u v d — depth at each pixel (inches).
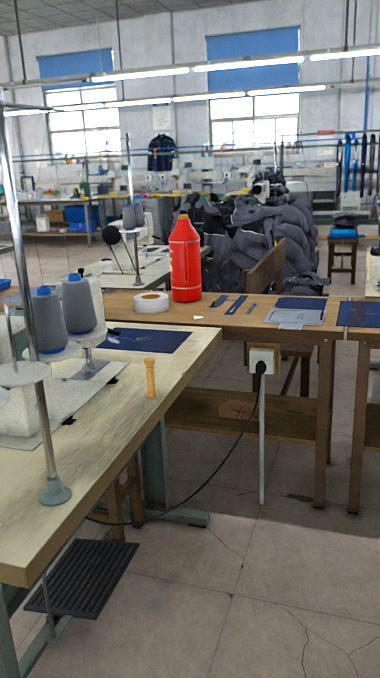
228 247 144.86
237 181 437.07
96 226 347.97
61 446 45.21
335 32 380.85
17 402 45.66
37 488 39.52
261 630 61.41
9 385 31.30
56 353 36.02
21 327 45.04
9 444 45.69
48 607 55.26
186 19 408.92
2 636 42.78
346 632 60.57
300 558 72.05
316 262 151.44
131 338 71.39
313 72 393.68
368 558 71.41
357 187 306.92
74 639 61.40
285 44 395.20
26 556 32.69
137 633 61.81
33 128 478.01
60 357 35.25
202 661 57.96
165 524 80.10
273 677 55.76
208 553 73.81
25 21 414.81
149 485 81.46
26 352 36.49
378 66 379.43
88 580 64.19
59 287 56.19
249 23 396.27
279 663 57.28
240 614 63.71
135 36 424.77
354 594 65.73
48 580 65.44
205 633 61.39
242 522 79.71
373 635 60.00
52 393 55.38
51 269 274.93
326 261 261.62
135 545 69.01
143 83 434.89
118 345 68.96
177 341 69.37
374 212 412.07
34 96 467.83
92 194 365.98
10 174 30.95
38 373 32.75
